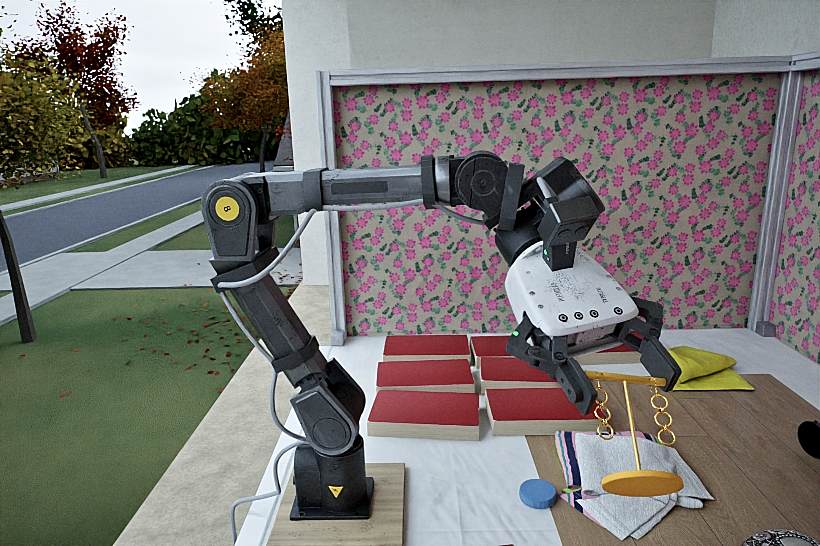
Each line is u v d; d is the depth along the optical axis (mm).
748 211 1240
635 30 1801
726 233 1253
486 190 592
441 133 1207
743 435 882
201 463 2236
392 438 904
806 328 1151
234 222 619
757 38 1562
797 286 1175
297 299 4221
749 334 1271
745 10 1617
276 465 735
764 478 780
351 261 1284
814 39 1337
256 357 3215
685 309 1301
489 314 1312
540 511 730
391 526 697
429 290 1299
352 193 617
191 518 1928
